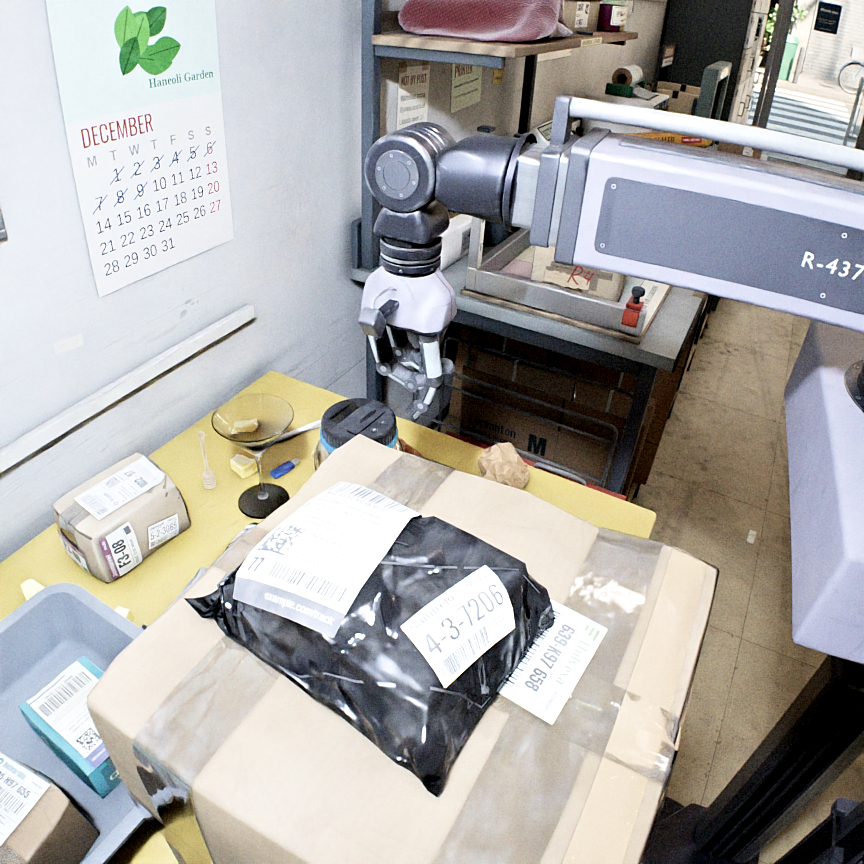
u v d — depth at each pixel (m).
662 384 1.853
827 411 0.484
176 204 1.028
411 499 0.460
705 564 0.417
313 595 0.336
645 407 1.315
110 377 1.031
